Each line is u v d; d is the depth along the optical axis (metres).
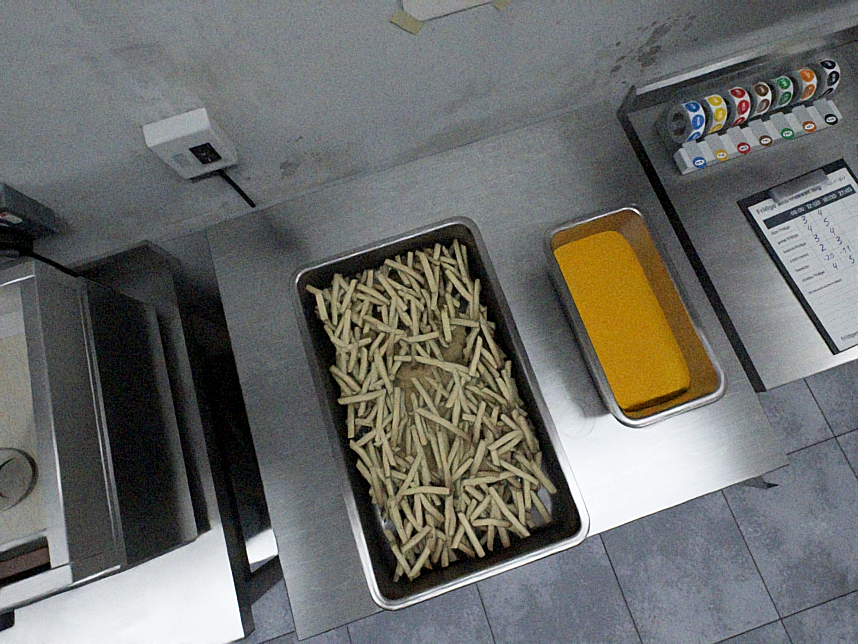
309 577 0.695
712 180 0.881
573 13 0.662
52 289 0.611
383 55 0.623
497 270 0.801
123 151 0.633
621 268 0.750
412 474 0.684
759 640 1.473
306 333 0.719
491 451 0.693
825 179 0.857
